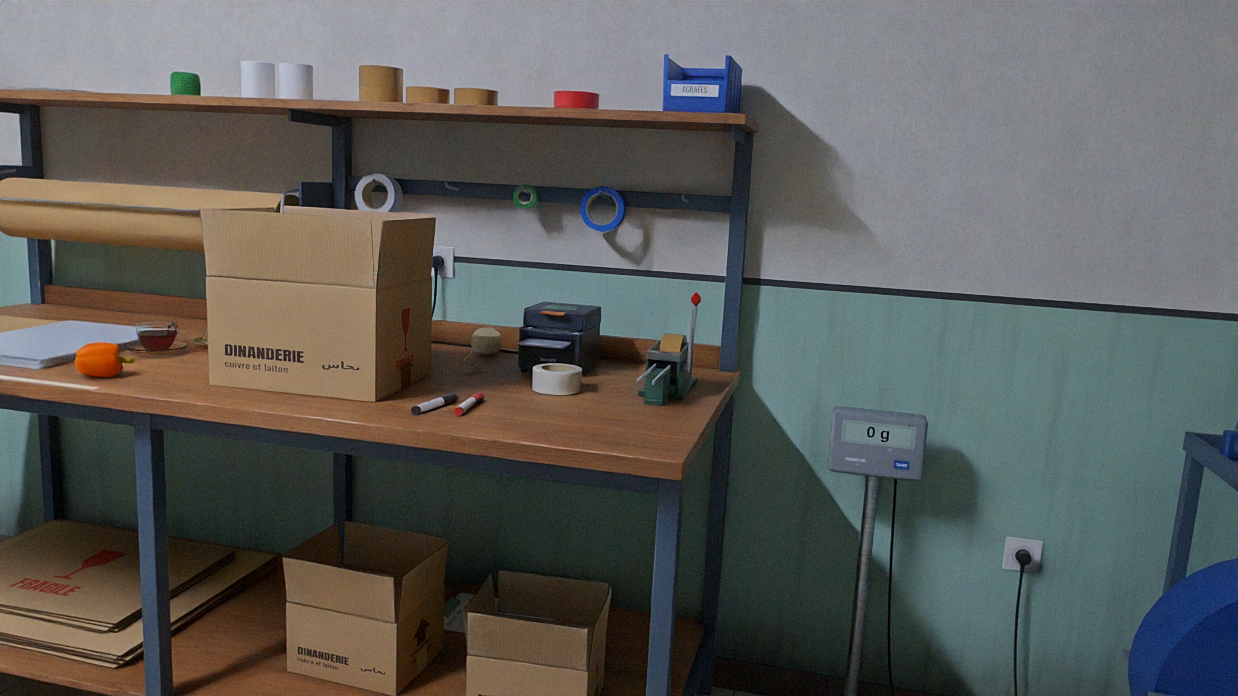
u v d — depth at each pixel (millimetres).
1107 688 2276
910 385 2274
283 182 2606
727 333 2310
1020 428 2228
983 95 2130
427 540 2233
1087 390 2177
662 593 1650
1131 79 2052
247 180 2633
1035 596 2283
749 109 2263
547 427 1721
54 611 2225
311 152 2570
